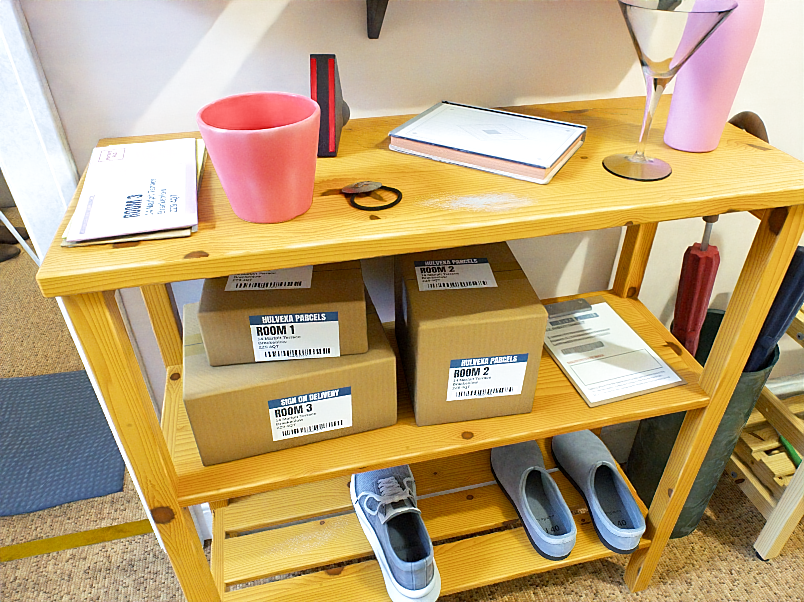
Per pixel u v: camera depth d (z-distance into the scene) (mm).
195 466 751
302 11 723
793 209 675
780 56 911
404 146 708
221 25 711
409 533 1027
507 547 1046
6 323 1823
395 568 943
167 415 820
